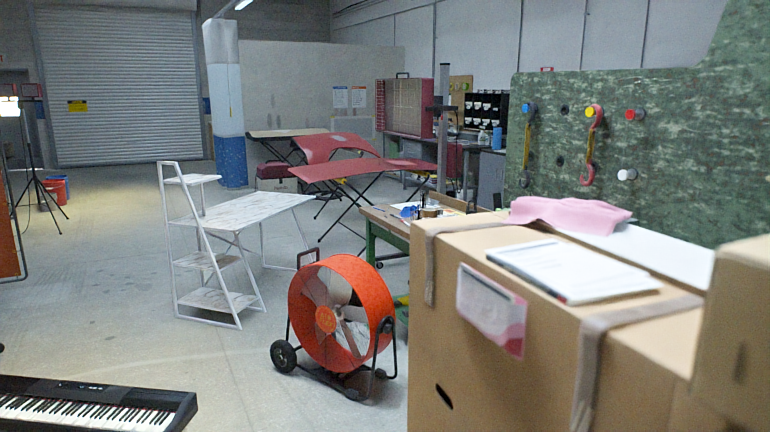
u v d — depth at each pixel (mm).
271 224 6375
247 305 3736
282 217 6717
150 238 5783
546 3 6119
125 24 10635
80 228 6191
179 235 5901
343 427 2573
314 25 12451
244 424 2593
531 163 2549
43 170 10546
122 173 10151
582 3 5638
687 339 798
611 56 5381
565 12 5872
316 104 8870
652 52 4950
